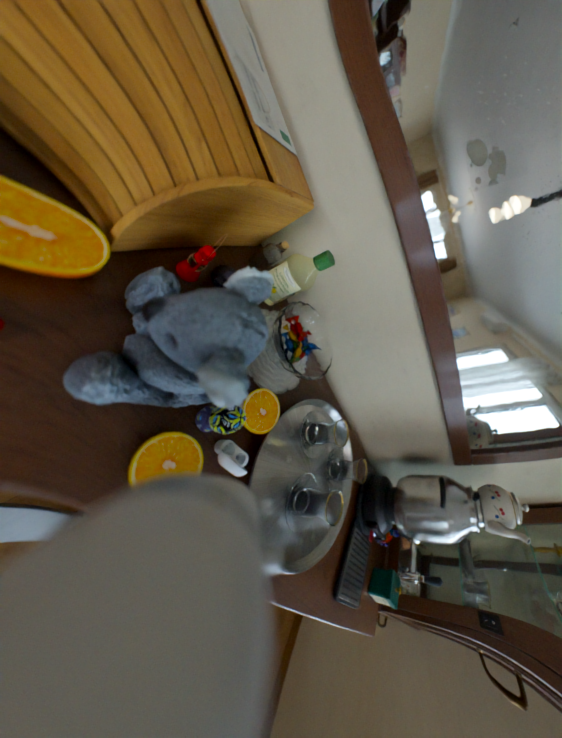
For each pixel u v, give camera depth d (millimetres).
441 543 446
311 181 366
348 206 373
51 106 129
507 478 614
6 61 124
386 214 363
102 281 167
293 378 444
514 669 487
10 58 124
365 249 404
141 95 136
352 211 375
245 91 192
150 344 179
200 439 241
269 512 301
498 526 400
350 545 462
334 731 670
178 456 185
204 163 172
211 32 240
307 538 356
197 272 268
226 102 182
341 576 395
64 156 141
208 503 57
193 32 158
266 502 302
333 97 284
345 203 371
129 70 133
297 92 289
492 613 435
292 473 372
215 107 170
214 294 150
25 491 115
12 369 118
